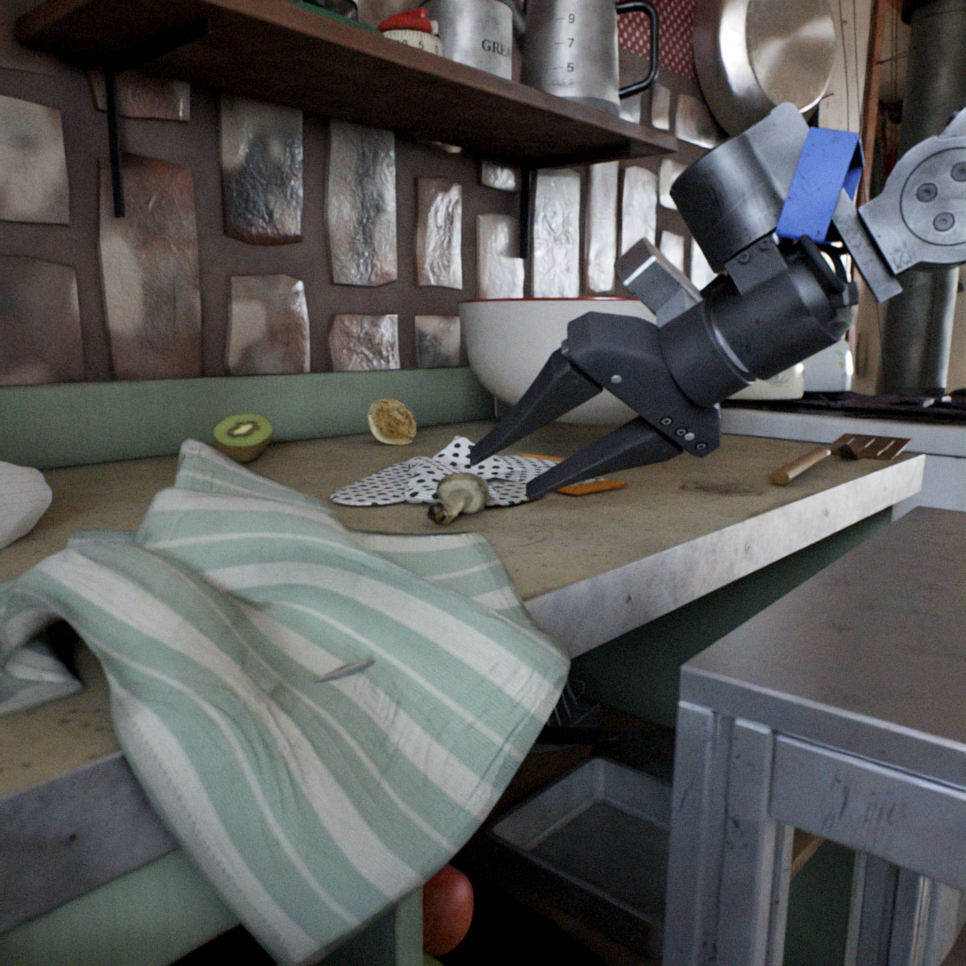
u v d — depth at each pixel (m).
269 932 0.305
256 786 0.283
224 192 0.902
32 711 0.297
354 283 1.046
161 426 0.866
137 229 0.836
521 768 1.073
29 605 0.308
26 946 0.259
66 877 0.260
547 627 0.434
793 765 0.315
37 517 0.544
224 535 0.337
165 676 0.276
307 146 0.976
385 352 1.096
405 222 1.102
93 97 0.792
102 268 0.818
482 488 0.597
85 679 0.325
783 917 0.362
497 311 0.834
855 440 0.968
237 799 0.281
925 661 0.344
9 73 0.740
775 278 0.420
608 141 1.096
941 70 1.858
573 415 0.866
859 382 3.753
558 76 1.065
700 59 1.572
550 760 1.093
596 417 0.861
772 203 0.415
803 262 0.416
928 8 1.862
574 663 1.293
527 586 0.446
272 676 0.310
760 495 0.697
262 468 0.804
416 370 1.123
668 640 1.172
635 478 0.770
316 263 1.007
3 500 0.514
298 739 0.295
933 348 1.965
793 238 0.408
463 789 0.337
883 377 2.038
